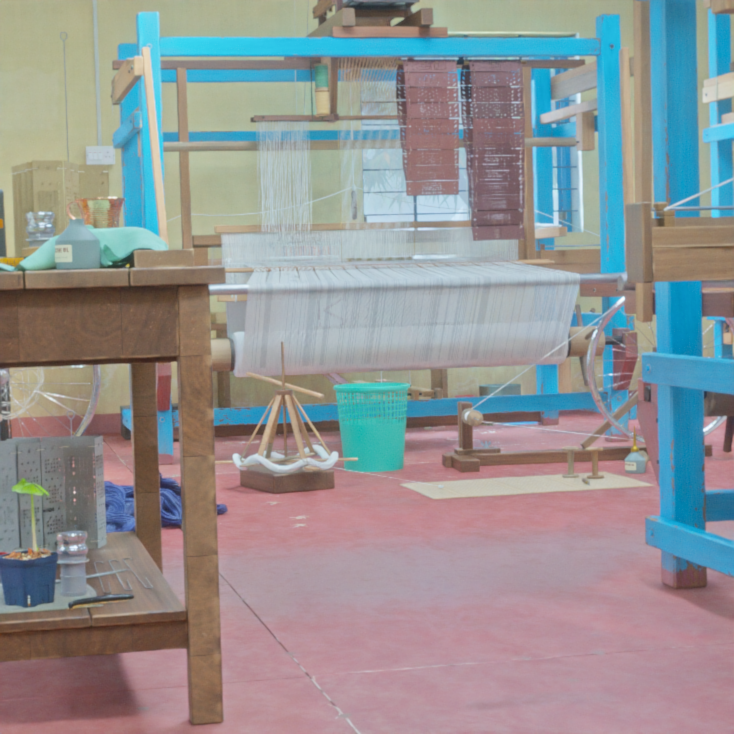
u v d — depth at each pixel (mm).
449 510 5623
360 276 7158
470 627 3754
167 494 5444
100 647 2963
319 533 5199
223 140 8228
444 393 8806
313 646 3606
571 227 9568
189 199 7809
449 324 7211
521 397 7609
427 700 3121
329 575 4460
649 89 4290
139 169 8129
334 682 3280
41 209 3617
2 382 5606
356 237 7827
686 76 4079
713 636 3591
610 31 7602
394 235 7699
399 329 7177
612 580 4272
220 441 8270
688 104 4083
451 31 9202
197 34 8917
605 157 7624
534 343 7365
